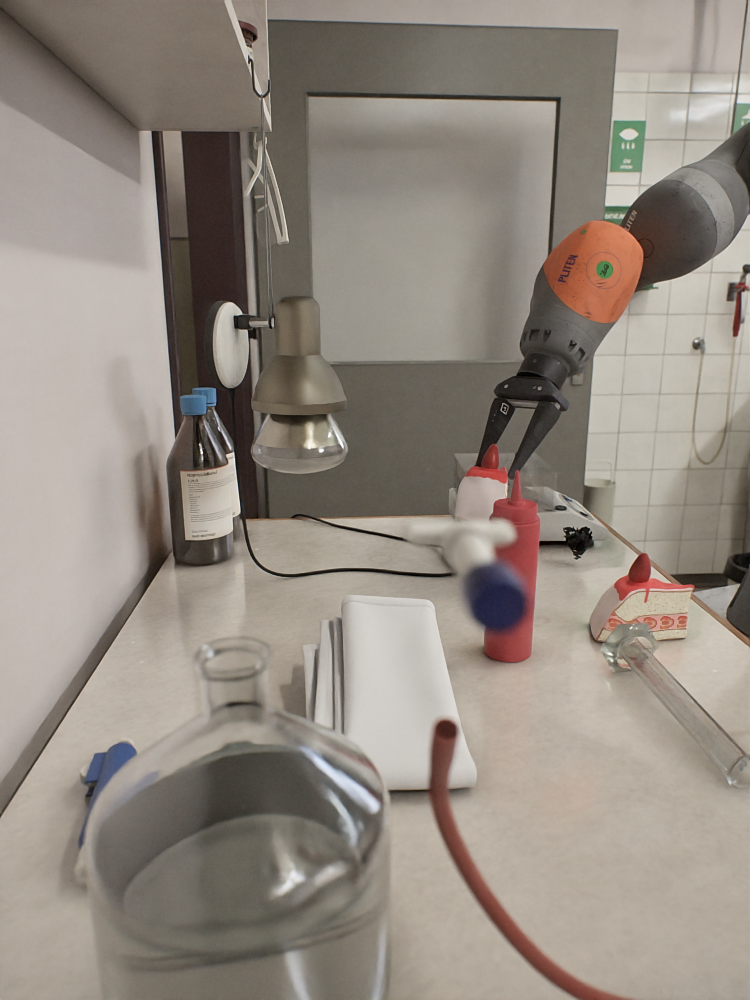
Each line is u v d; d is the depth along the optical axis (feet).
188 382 9.122
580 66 7.397
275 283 7.687
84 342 2.779
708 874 1.624
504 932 1.149
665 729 2.172
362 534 3.999
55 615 2.443
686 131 8.642
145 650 2.679
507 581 0.611
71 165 2.674
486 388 8.187
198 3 2.087
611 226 3.205
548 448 8.438
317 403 2.814
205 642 2.740
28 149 2.295
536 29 7.271
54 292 2.488
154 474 3.815
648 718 2.230
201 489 3.422
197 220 7.497
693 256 3.346
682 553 10.083
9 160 2.157
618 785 1.923
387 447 8.264
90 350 2.845
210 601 3.114
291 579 3.356
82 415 2.741
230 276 7.660
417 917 1.514
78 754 2.064
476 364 8.105
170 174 8.481
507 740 2.121
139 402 3.547
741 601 4.145
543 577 3.367
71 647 2.584
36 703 2.277
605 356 9.298
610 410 9.489
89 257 2.854
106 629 2.977
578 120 7.530
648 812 1.821
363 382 8.045
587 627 2.851
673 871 1.633
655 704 2.307
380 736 1.952
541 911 1.527
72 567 2.608
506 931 1.148
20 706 2.162
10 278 2.149
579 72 7.411
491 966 1.402
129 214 3.433
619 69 8.448
